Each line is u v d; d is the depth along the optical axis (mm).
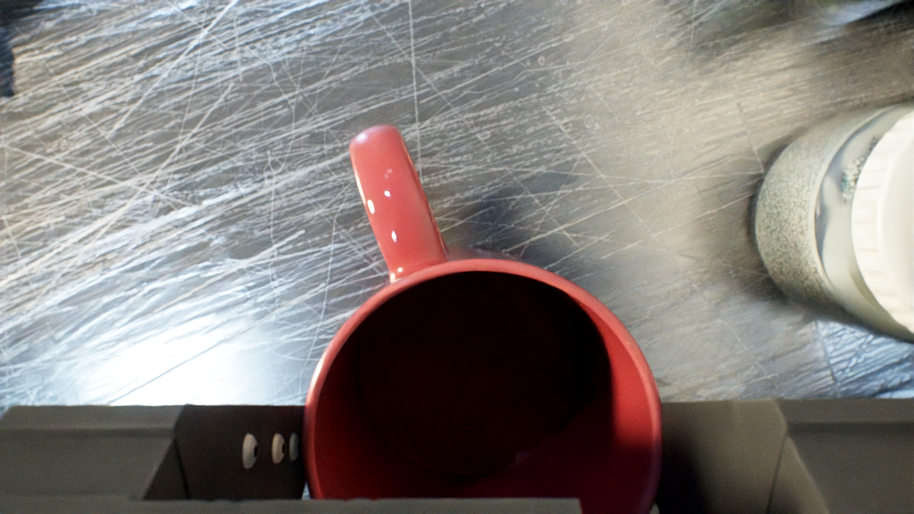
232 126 266
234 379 270
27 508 93
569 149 268
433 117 267
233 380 270
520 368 267
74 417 109
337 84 266
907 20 267
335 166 267
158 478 103
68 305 268
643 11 266
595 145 268
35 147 266
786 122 268
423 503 91
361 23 265
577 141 267
